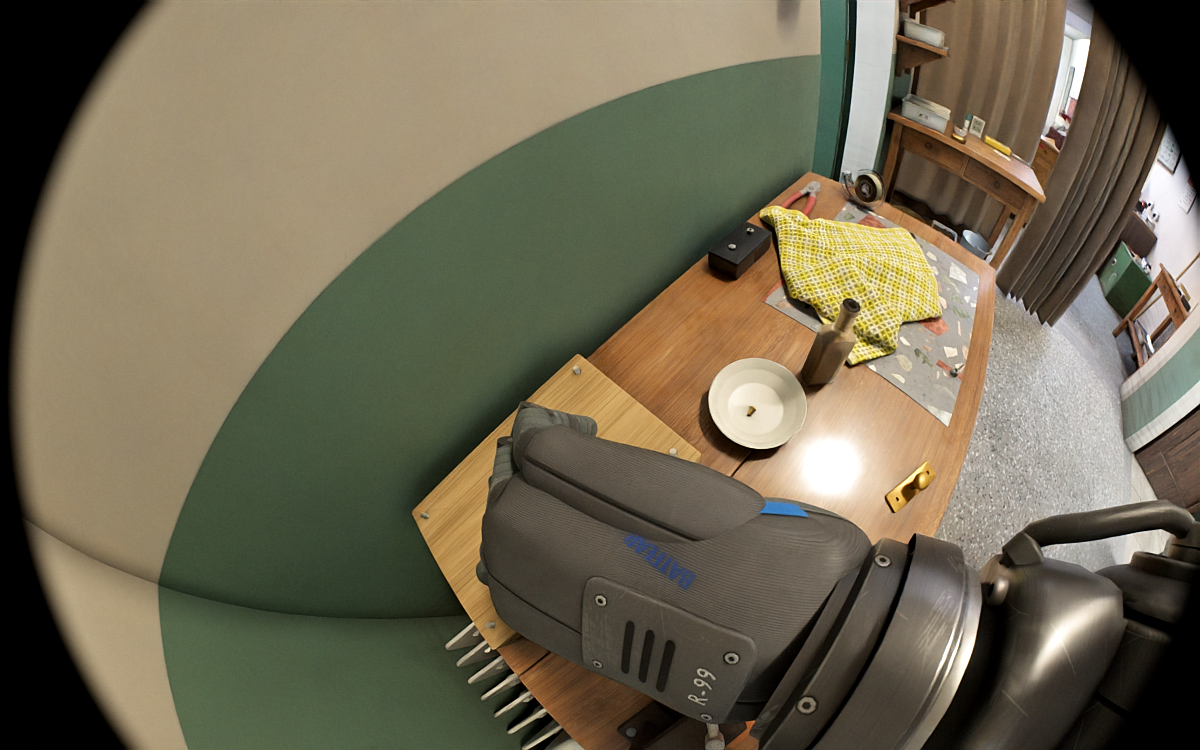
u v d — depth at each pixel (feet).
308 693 0.616
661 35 0.711
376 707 0.850
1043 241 2.356
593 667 0.230
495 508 0.284
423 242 0.715
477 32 0.450
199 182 0.225
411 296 0.774
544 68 0.615
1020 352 3.145
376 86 0.403
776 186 1.762
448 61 0.465
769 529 0.198
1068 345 2.720
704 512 0.217
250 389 0.523
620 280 1.332
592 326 1.380
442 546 0.979
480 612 0.847
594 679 0.789
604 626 0.215
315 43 0.241
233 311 0.422
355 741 0.594
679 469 0.246
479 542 0.966
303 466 0.736
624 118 0.865
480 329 1.002
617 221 1.130
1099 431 1.789
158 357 0.277
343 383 0.742
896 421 0.969
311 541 0.856
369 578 1.187
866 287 1.116
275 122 0.294
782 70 1.125
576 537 0.242
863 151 3.295
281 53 0.202
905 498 0.828
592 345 1.452
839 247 1.403
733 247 1.400
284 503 0.717
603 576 0.222
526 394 1.331
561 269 1.093
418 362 0.899
